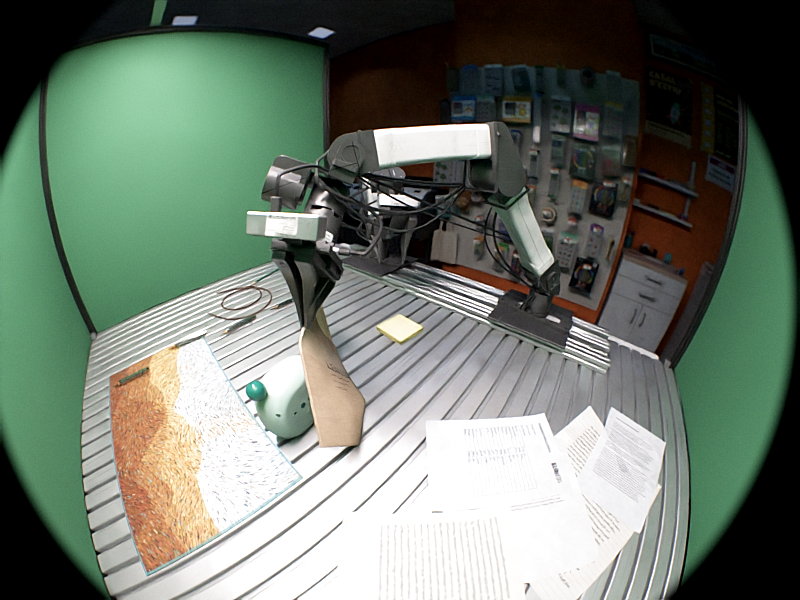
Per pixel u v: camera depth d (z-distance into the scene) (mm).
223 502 235
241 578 154
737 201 187
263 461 303
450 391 437
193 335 526
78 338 380
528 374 463
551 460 296
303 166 267
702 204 944
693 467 182
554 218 1492
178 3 663
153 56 338
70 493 116
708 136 677
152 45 312
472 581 168
